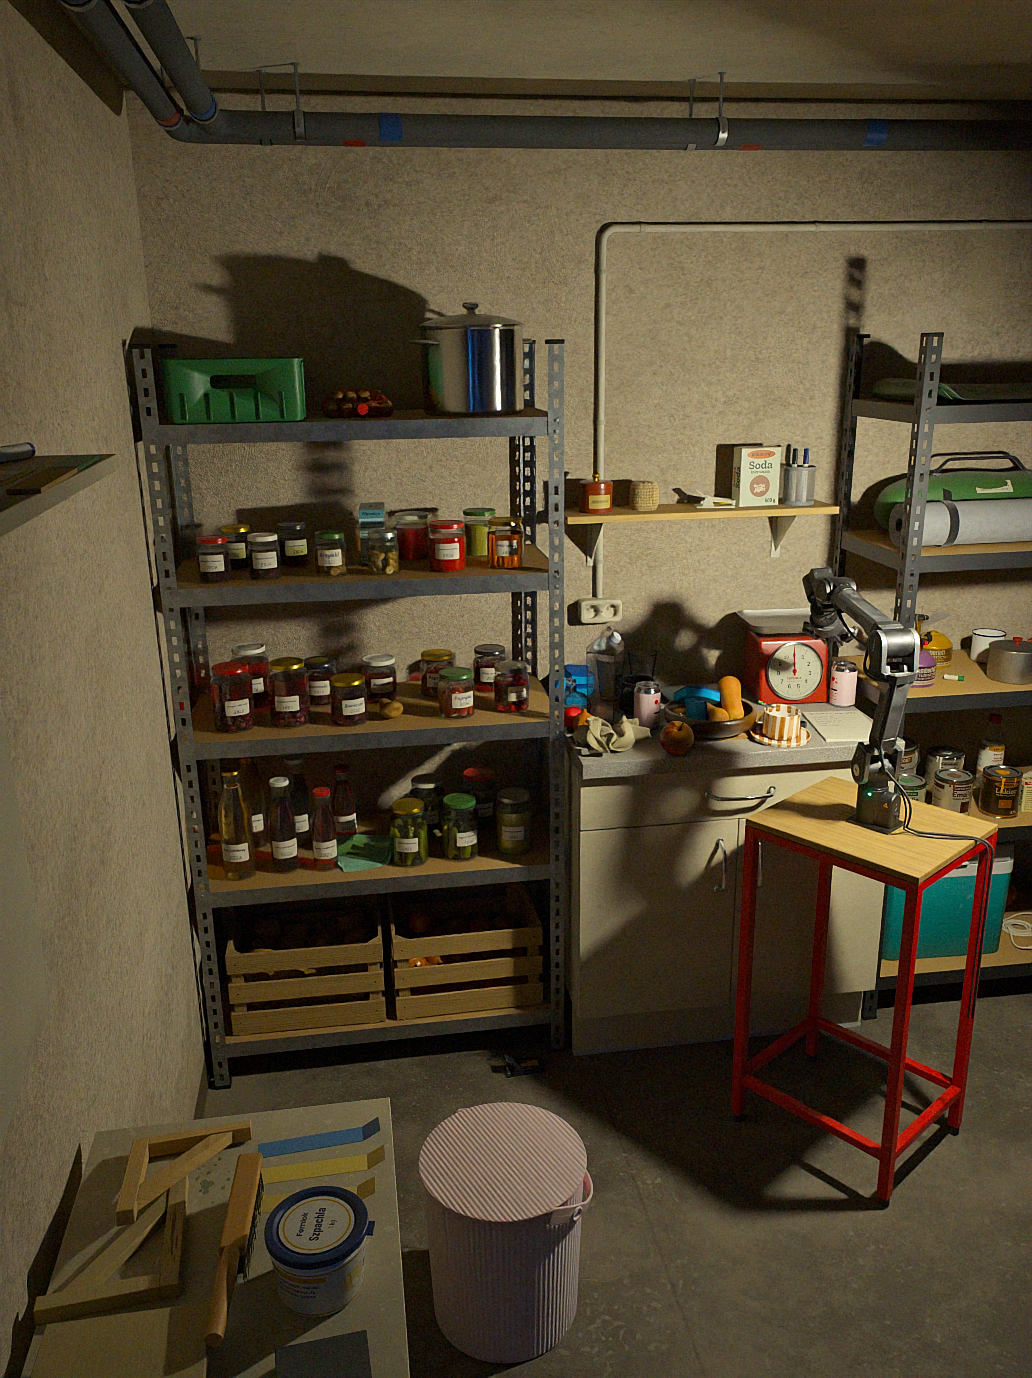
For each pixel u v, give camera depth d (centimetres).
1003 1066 287.5
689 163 274.3
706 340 287.6
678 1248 231.4
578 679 299.1
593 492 281.7
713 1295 220.1
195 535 279.5
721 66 240.4
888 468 305.6
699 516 283.7
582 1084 282.1
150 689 235.2
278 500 282.9
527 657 305.7
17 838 137.7
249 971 276.8
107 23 154.3
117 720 200.9
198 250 263.1
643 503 285.5
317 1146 156.7
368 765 307.9
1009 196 288.8
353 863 279.1
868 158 280.5
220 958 318.4
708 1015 296.2
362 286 270.9
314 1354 122.0
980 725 334.3
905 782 295.7
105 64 231.1
